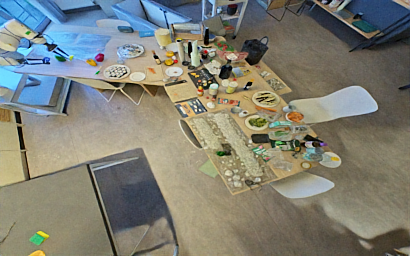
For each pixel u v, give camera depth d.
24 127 1.944
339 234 1.525
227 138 1.138
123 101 2.106
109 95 2.142
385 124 2.001
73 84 2.210
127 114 2.028
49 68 1.401
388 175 1.750
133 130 1.940
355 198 1.654
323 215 1.588
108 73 1.341
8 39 0.892
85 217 0.844
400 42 2.605
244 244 1.487
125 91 2.170
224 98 1.289
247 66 1.429
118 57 1.460
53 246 0.792
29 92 2.151
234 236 1.511
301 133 1.172
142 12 2.265
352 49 2.445
